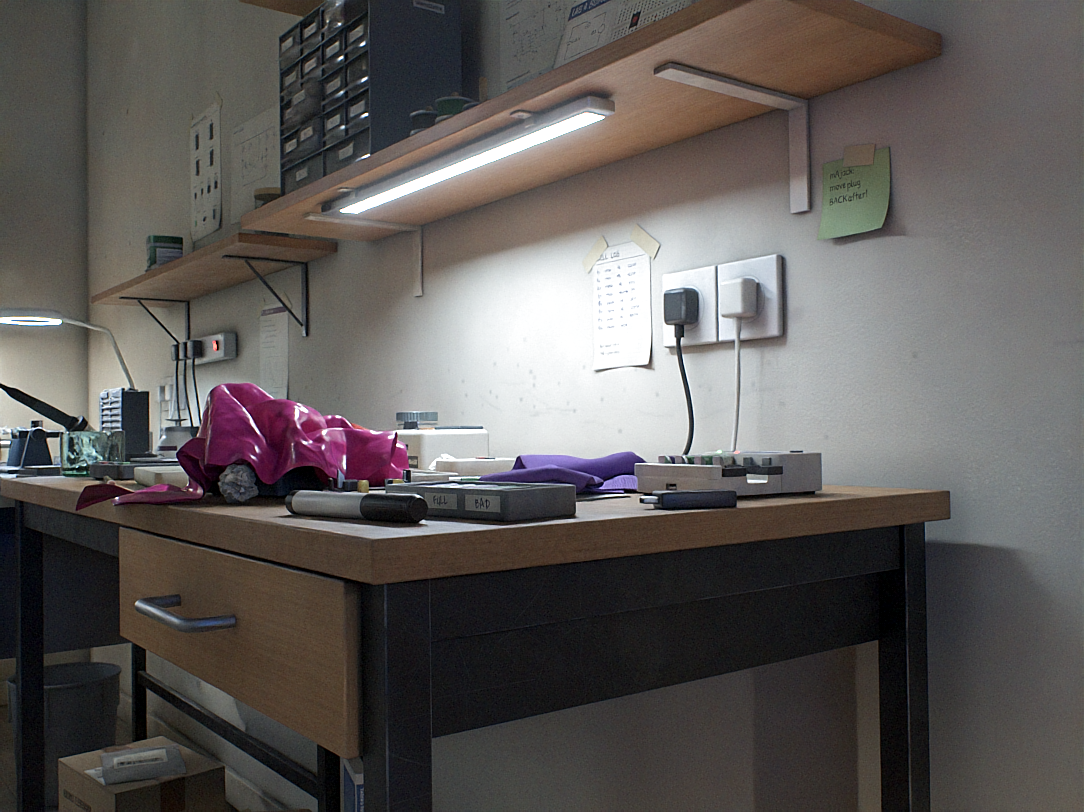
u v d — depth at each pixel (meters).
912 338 0.939
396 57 1.417
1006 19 0.868
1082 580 0.819
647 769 1.223
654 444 1.212
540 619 0.648
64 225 3.298
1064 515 0.830
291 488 0.920
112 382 3.102
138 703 2.663
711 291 1.126
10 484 1.377
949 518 0.885
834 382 1.008
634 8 1.095
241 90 2.258
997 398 0.875
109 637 1.588
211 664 0.769
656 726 1.211
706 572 0.736
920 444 0.933
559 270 1.356
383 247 1.742
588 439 1.309
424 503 0.645
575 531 0.640
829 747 1.014
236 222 2.280
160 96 2.720
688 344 1.156
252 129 2.206
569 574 0.662
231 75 2.306
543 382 1.385
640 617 0.727
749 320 1.083
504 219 1.457
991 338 0.879
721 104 1.041
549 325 1.374
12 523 1.484
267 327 2.141
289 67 1.610
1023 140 0.856
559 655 0.684
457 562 0.589
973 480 0.892
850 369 0.993
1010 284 0.865
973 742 0.893
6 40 3.209
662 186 1.200
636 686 0.724
